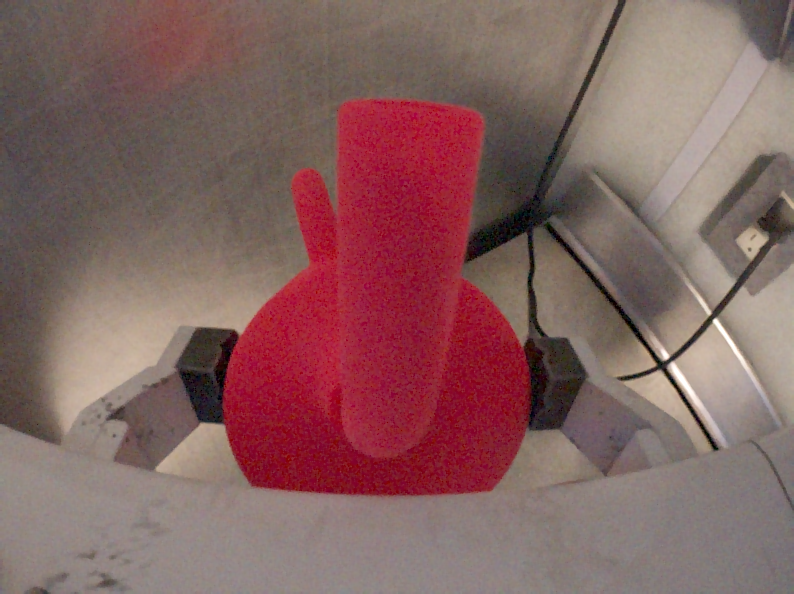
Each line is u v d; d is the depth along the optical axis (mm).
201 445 350
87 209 163
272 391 72
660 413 68
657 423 66
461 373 77
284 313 73
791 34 146
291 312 73
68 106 116
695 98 291
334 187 276
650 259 416
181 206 206
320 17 161
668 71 301
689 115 308
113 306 226
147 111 148
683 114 313
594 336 453
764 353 324
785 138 219
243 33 146
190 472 334
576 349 88
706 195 334
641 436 63
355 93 216
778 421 301
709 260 362
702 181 331
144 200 186
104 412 59
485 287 472
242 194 230
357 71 203
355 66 199
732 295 239
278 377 72
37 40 82
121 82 127
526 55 262
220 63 153
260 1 137
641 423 68
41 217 143
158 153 170
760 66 205
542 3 220
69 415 274
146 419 68
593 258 501
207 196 214
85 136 133
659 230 412
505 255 498
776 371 312
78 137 131
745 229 273
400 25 190
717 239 308
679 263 404
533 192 482
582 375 80
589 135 440
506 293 470
